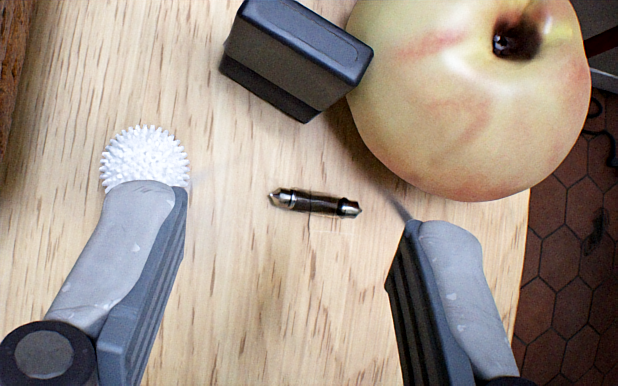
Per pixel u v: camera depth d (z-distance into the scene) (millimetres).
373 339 181
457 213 194
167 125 186
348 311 182
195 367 172
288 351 176
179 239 87
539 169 136
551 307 1123
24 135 180
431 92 135
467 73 131
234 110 190
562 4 134
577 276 1149
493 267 191
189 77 191
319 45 139
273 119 191
